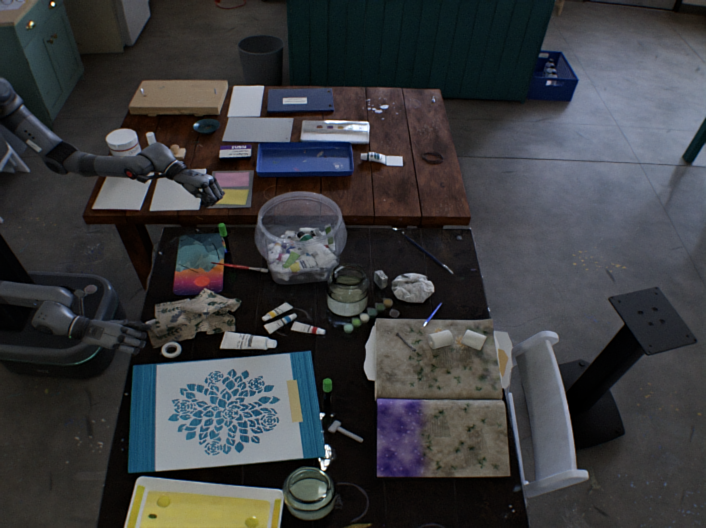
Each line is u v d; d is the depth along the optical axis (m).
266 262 1.687
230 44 3.999
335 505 1.230
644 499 1.966
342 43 3.234
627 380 2.306
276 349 1.493
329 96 2.203
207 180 1.546
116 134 1.867
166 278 1.632
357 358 1.486
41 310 1.316
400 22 3.126
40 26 2.939
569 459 1.324
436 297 1.627
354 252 1.726
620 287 2.639
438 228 1.935
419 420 1.333
